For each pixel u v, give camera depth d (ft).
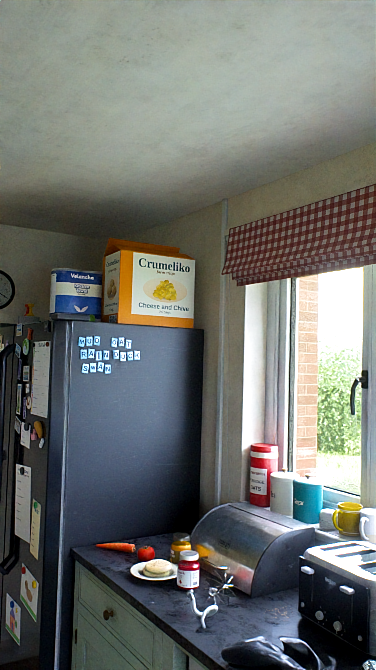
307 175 6.879
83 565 6.700
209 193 8.033
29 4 3.886
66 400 7.261
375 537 5.864
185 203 8.565
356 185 6.222
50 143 6.359
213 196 8.170
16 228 10.351
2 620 8.348
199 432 8.282
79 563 6.975
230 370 7.969
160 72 4.742
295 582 5.981
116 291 7.815
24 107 5.473
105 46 4.376
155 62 4.587
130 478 7.669
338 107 5.281
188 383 8.209
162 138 6.127
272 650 4.205
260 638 4.701
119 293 7.740
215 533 6.496
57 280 8.050
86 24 4.098
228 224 8.201
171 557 6.507
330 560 5.017
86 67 4.696
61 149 6.530
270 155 6.526
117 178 7.498
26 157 6.820
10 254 10.278
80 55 4.515
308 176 6.863
